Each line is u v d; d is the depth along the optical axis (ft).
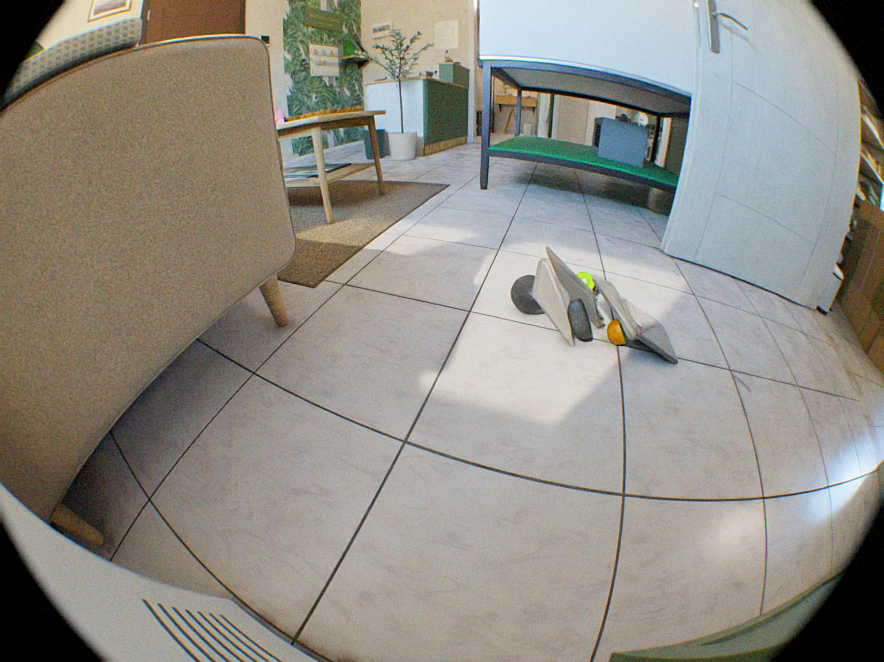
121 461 0.943
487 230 3.336
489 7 2.847
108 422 0.680
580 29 2.628
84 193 0.466
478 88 16.869
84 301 0.564
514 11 2.782
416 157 7.942
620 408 1.414
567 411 1.436
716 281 2.558
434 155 8.218
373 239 3.148
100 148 0.464
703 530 0.750
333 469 1.198
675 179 4.019
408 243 3.059
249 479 1.097
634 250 3.056
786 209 1.762
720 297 2.288
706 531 0.739
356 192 4.801
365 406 1.493
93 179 0.487
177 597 0.314
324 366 1.713
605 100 5.936
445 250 2.915
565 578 0.773
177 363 1.654
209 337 1.895
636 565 0.739
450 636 0.622
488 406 1.492
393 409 1.483
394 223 3.512
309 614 0.649
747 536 0.597
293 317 2.093
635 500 0.988
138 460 0.997
